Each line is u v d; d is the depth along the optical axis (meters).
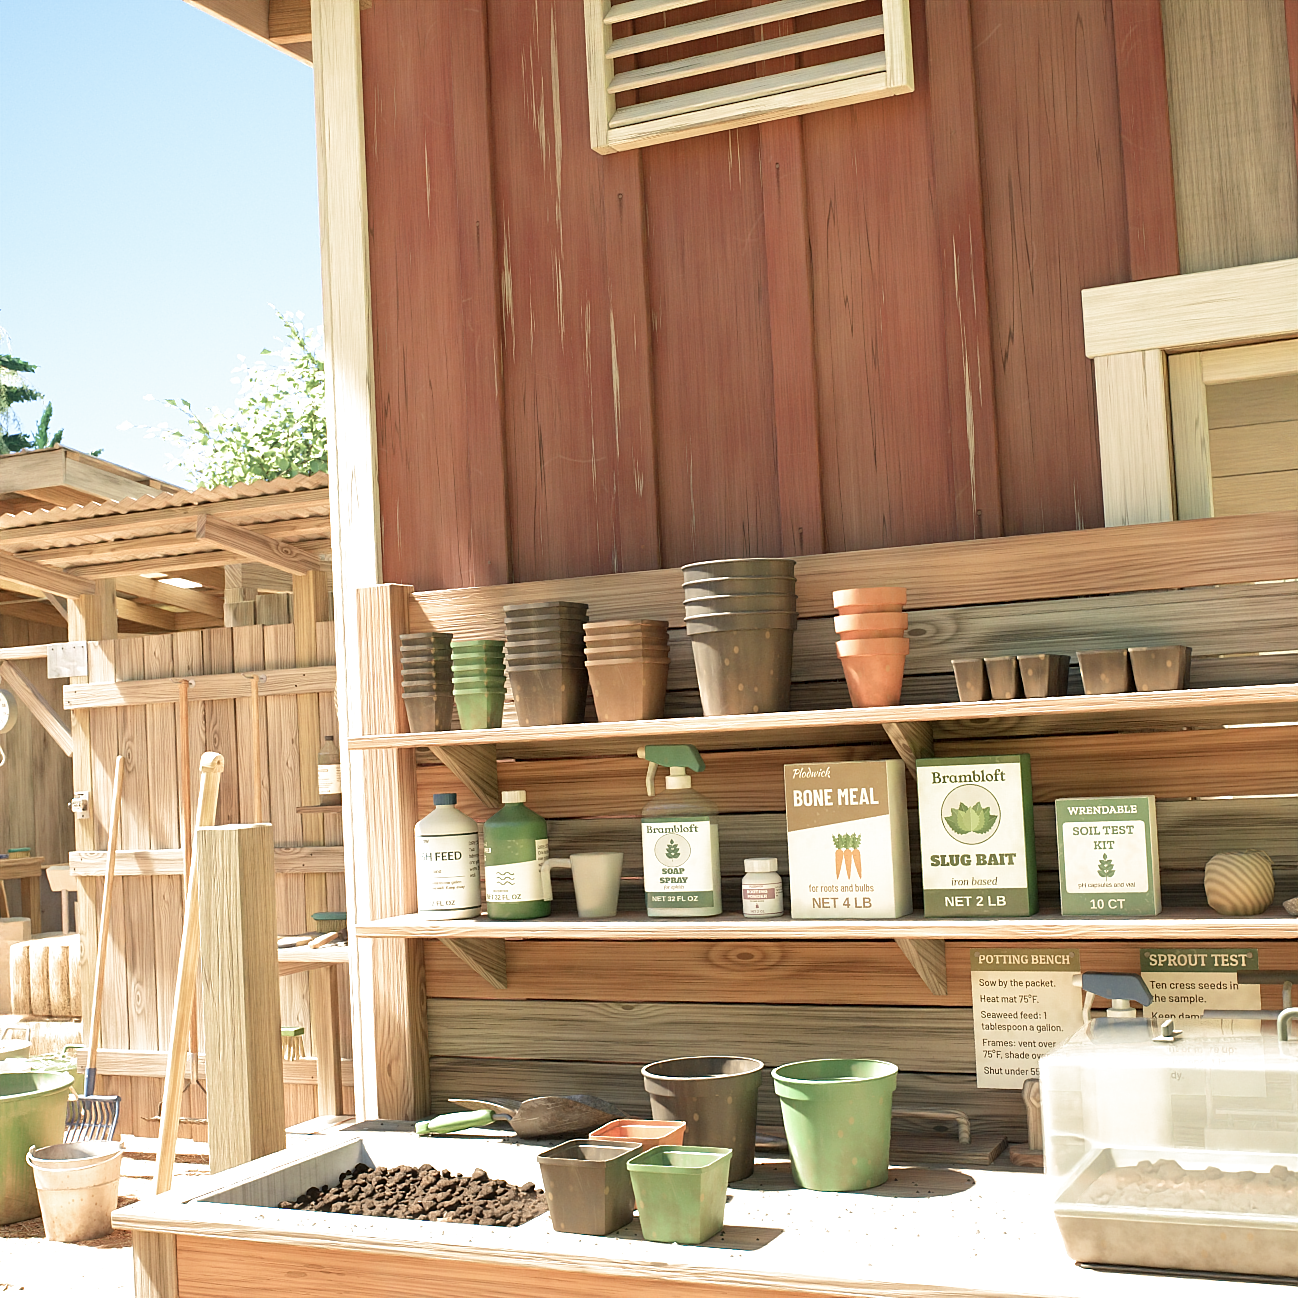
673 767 2.593
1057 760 2.460
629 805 2.737
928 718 2.346
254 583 6.897
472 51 2.966
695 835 2.556
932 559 2.543
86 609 6.918
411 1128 2.778
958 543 2.527
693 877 2.554
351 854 3.028
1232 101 2.460
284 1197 2.545
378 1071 2.864
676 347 2.812
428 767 2.893
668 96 2.828
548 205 2.917
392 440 3.035
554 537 2.897
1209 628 2.378
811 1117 2.265
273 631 6.528
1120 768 2.423
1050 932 2.271
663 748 2.599
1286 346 2.450
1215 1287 1.802
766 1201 2.234
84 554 6.597
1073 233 2.549
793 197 2.715
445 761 2.728
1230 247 2.457
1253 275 2.422
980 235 2.590
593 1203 2.111
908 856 2.478
